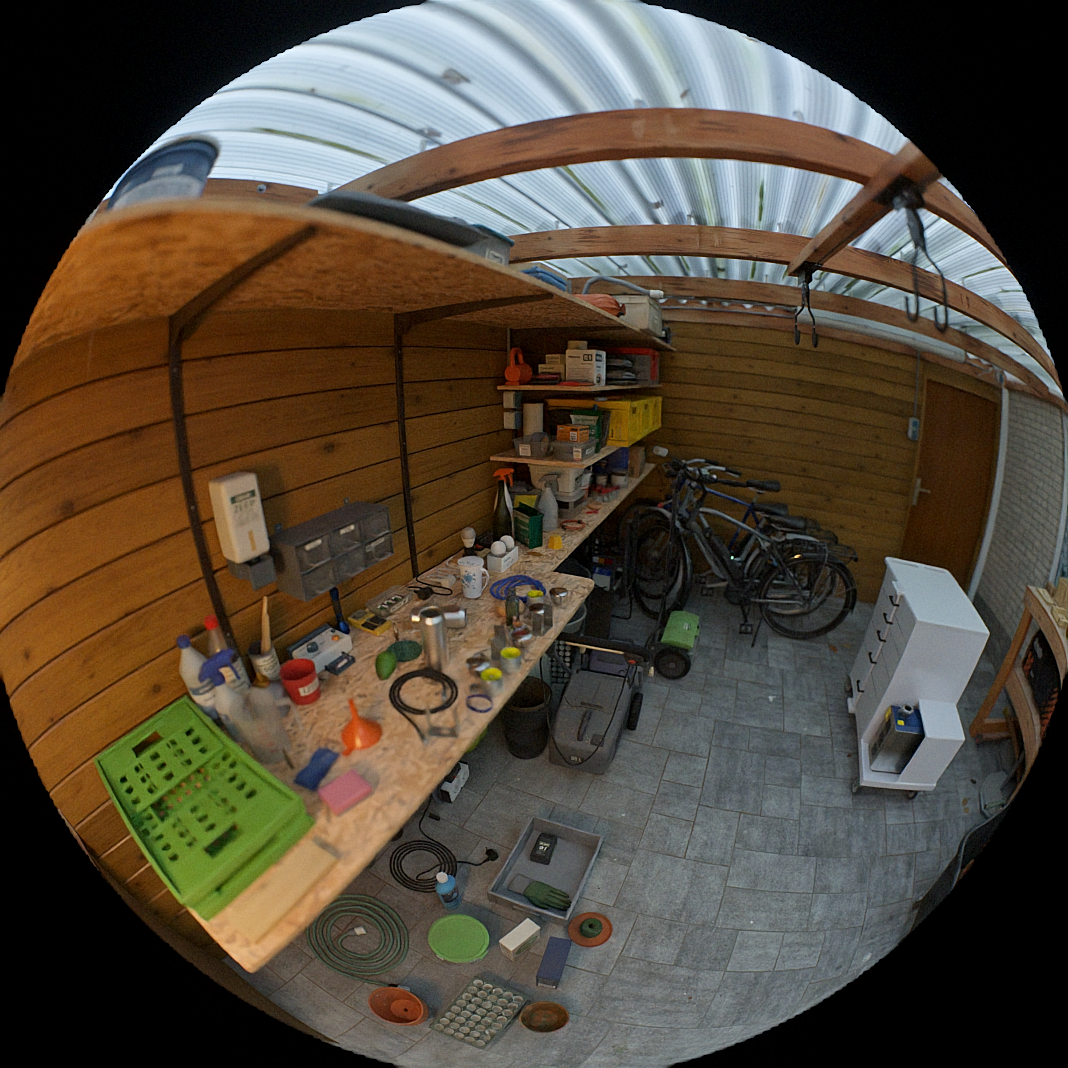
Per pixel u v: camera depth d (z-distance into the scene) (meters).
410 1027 0.621
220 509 0.827
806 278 1.091
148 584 0.712
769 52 0.188
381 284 0.835
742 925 0.994
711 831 1.458
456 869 1.341
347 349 1.150
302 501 1.117
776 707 2.134
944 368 2.186
